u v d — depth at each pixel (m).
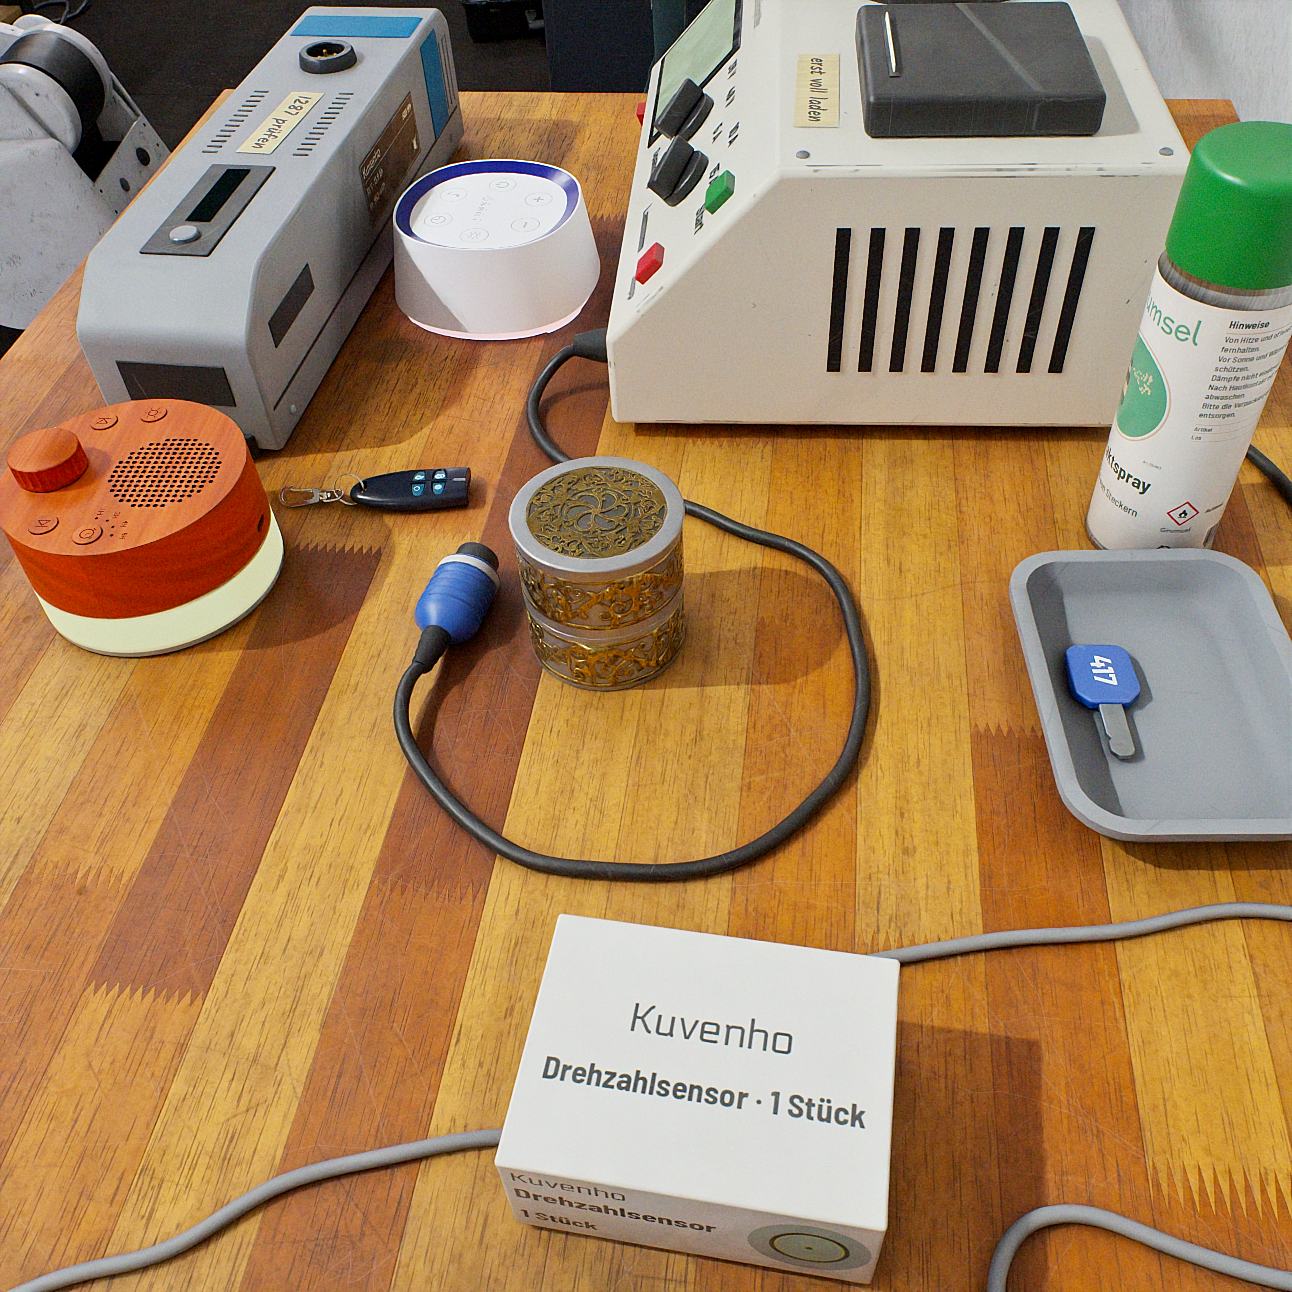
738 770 0.464
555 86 1.916
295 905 0.433
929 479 0.574
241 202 0.598
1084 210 0.503
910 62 0.522
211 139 0.650
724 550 0.547
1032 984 0.401
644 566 0.450
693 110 0.622
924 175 0.498
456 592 0.505
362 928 0.426
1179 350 0.455
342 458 0.604
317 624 0.527
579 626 0.468
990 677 0.490
